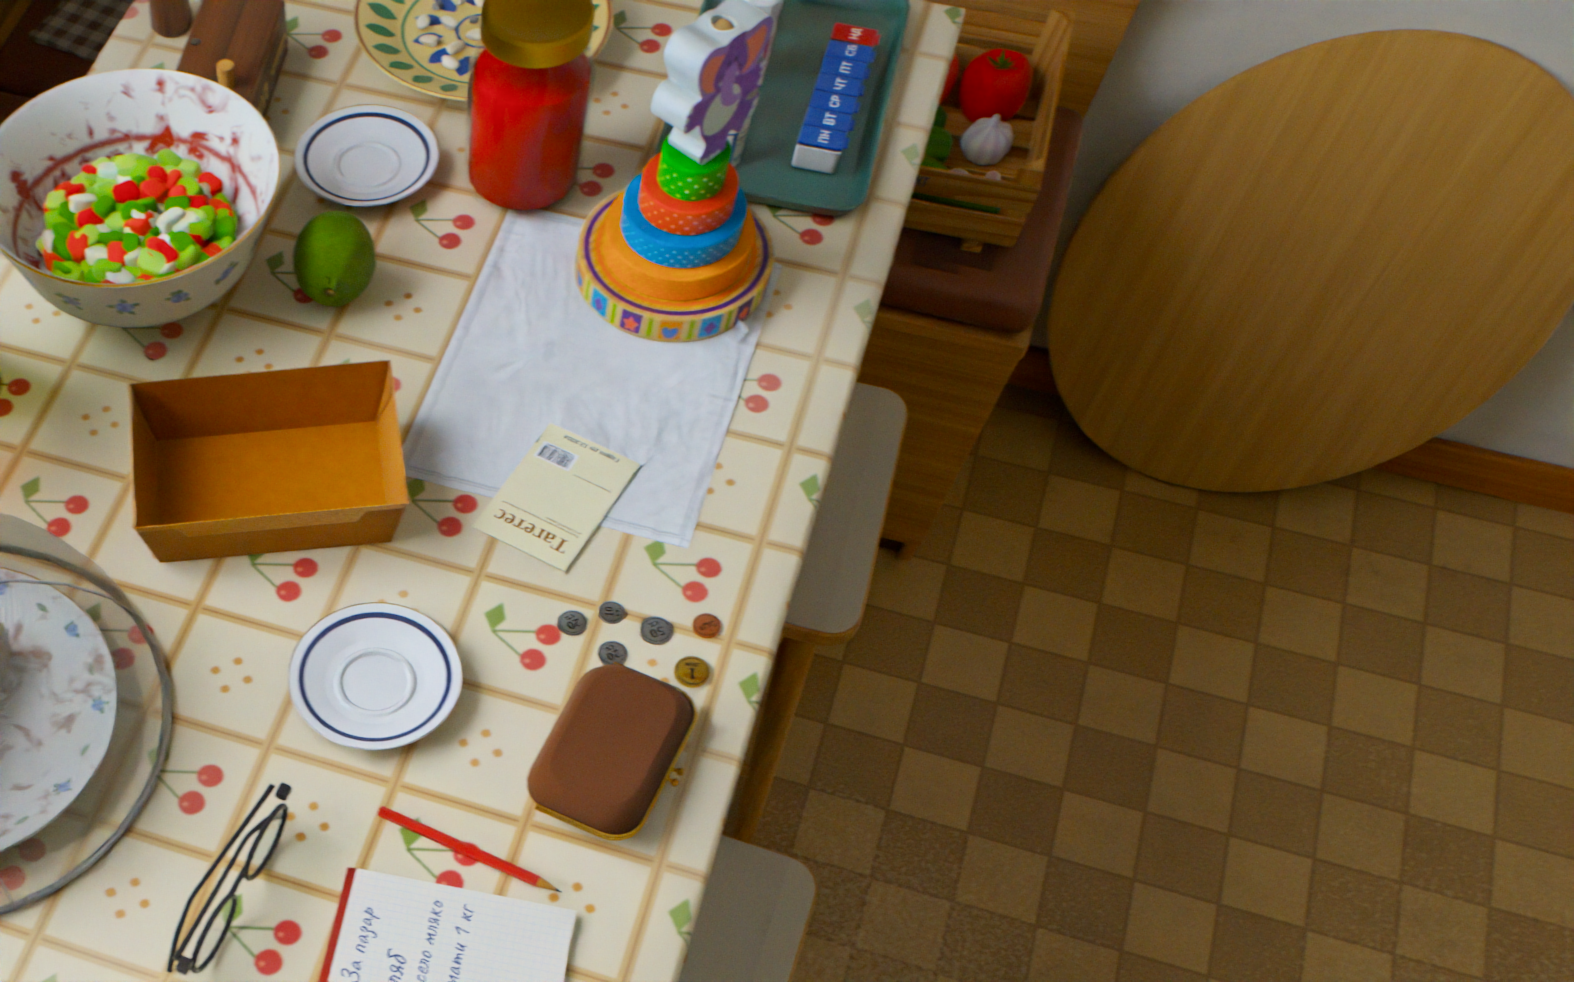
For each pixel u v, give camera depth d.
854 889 1.690
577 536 0.977
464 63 1.163
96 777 0.860
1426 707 1.756
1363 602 1.820
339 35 1.196
